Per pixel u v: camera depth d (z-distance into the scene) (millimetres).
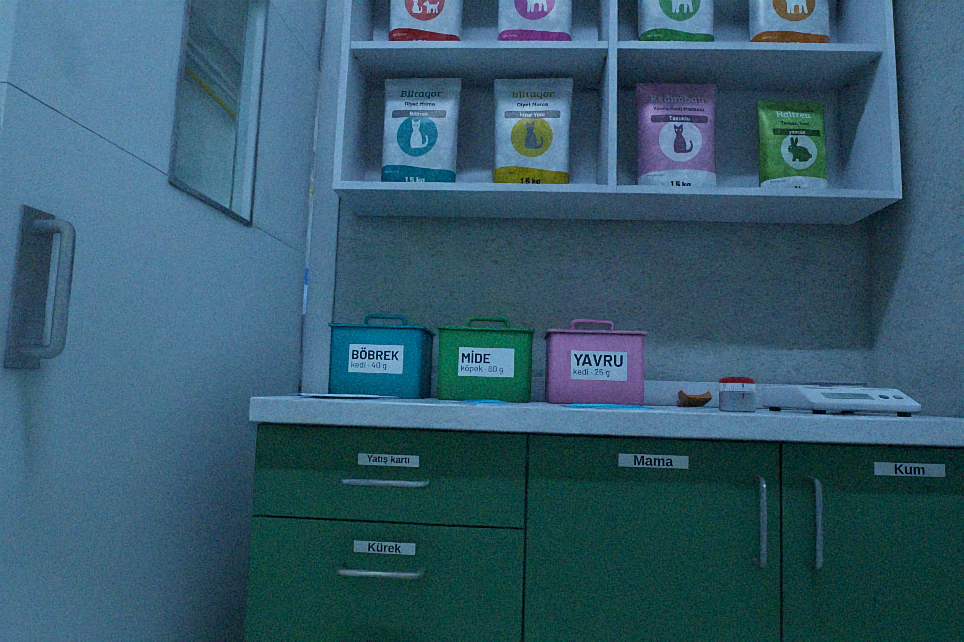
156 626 1015
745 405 1111
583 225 1611
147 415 984
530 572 1007
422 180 1494
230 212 1225
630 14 1653
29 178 743
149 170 974
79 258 829
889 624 967
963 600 964
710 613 985
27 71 734
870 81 1455
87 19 829
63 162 796
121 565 926
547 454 1025
